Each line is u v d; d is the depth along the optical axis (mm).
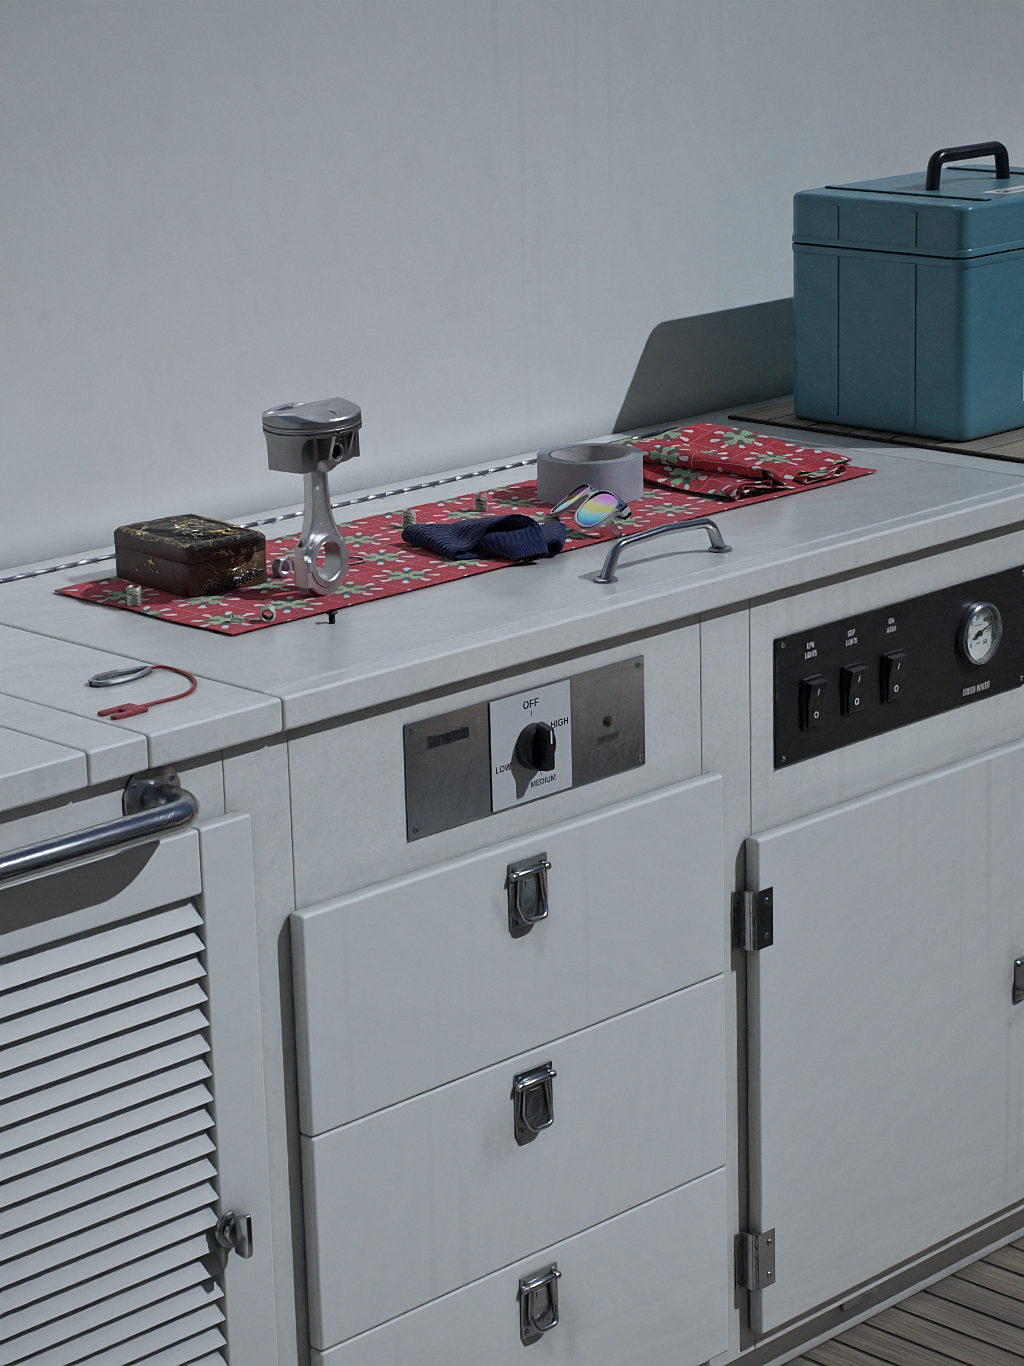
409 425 3458
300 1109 2737
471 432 3526
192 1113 2643
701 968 3064
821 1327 3435
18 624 2891
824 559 3099
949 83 4013
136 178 3142
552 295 3579
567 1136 2968
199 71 3175
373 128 3349
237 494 3303
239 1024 2652
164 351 3203
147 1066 2593
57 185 3077
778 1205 3213
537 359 3579
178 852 2573
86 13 3067
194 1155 2644
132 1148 2597
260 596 2955
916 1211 3385
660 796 2981
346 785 2718
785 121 3807
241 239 3249
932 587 3252
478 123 3454
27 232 3062
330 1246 2772
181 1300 2667
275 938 2690
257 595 2959
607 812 2935
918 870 3285
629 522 3214
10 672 2731
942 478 3394
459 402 3505
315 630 2841
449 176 3437
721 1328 3182
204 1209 2671
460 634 2814
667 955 3026
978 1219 3470
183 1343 2680
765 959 3132
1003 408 3579
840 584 3145
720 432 3496
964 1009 3384
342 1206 2774
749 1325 3245
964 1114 3417
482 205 3479
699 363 3772
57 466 3134
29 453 3107
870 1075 3286
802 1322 3308
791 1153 3214
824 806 3187
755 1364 3363
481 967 2847
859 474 3408
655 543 3136
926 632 3252
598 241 3616
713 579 2990
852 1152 3287
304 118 3281
